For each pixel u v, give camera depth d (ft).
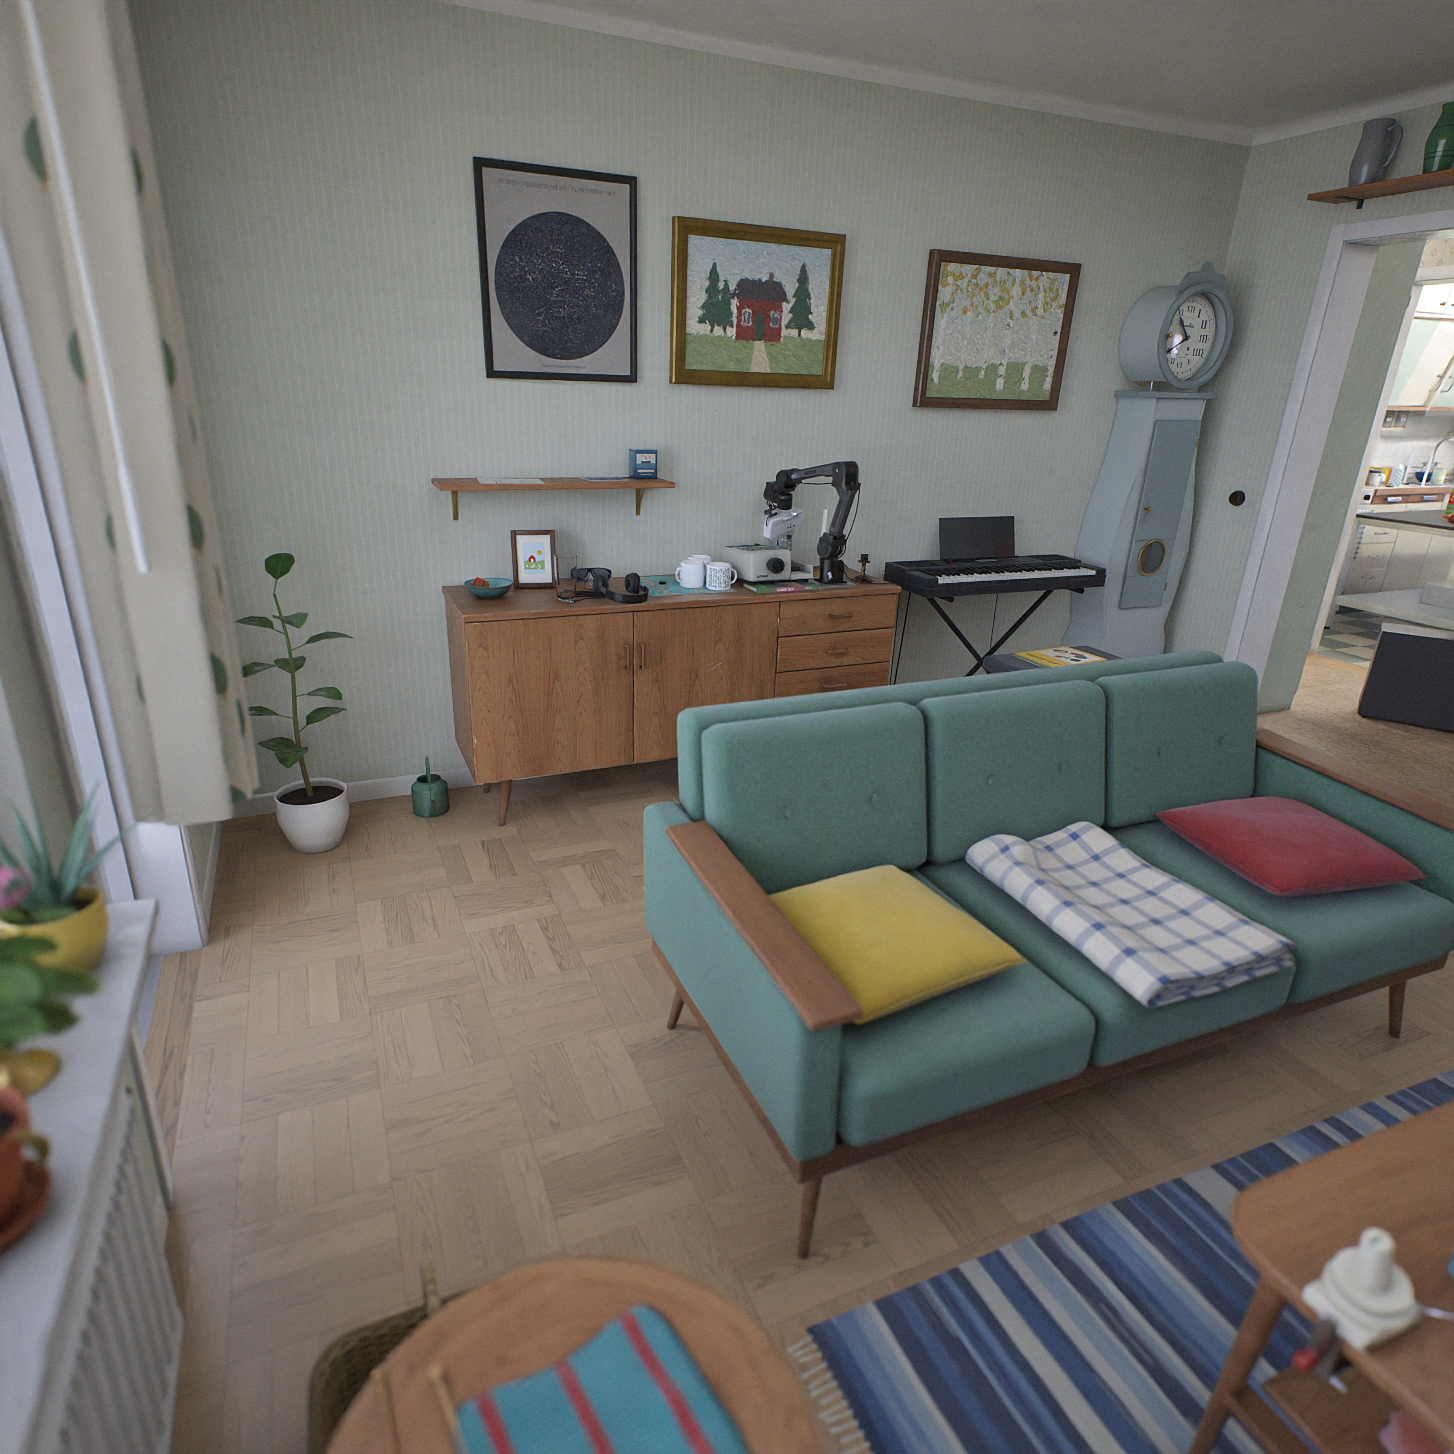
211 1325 5.061
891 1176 6.125
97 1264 3.334
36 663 4.456
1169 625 15.046
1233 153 12.909
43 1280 2.649
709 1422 2.825
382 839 10.218
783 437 11.682
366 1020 7.401
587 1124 6.454
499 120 9.301
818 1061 4.866
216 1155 6.120
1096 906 6.443
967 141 11.318
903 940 5.619
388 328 9.531
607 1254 5.519
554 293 9.991
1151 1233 5.779
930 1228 5.764
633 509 11.222
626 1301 3.208
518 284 9.821
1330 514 14.239
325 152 8.833
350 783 10.986
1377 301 13.077
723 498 11.641
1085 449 13.661
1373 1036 7.660
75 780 4.739
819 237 10.857
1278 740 8.349
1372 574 22.030
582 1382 2.928
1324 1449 4.031
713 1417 2.836
